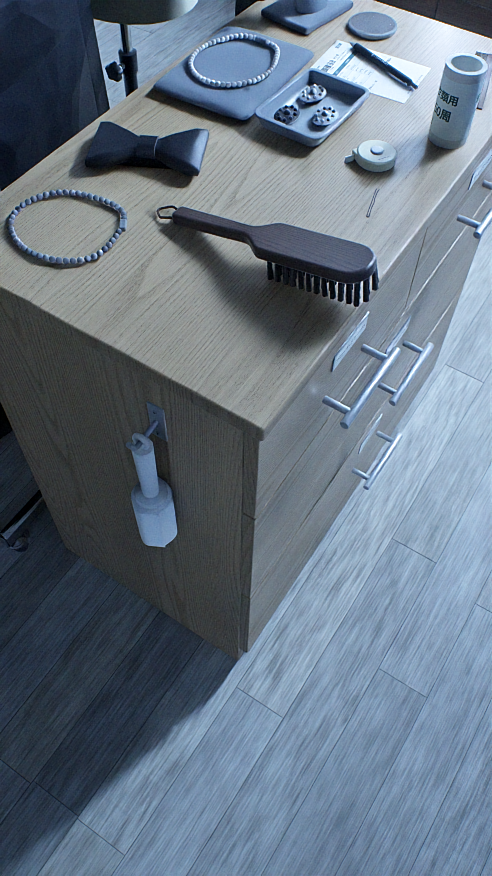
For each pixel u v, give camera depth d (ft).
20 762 4.229
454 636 4.686
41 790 4.148
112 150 2.931
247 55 3.374
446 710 4.428
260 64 3.332
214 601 3.940
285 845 4.012
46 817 4.070
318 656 4.606
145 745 4.296
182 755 4.269
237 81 3.250
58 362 2.838
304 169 2.998
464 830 4.059
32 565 4.918
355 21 3.629
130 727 4.352
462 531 5.101
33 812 4.082
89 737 4.315
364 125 3.178
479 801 4.144
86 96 3.637
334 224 2.813
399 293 3.185
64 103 3.446
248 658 4.593
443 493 5.268
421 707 4.437
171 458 2.886
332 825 4.070
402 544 5.046
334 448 3.602
